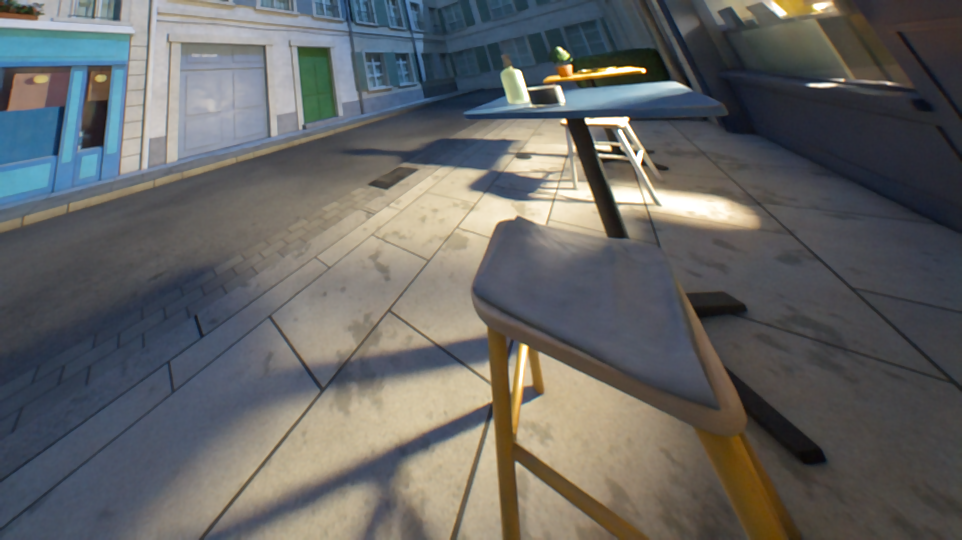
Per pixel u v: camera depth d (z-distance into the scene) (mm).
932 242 830
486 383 635
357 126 5734
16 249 1885
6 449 649
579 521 426
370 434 574
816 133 1313
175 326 959
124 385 765
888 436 464
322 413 626
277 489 513
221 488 526
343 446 561
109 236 1863
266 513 485
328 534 451
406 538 435
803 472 440
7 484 583
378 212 1603
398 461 526
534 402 586
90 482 566
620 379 307
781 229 978
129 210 2378
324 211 1735
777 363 589
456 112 5628
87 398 744
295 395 673
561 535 416
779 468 448
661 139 2112
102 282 1309
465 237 1223
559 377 625
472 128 3690
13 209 2739
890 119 913
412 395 634
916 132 855
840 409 505
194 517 494
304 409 639
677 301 365
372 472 516
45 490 564
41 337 1005
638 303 379
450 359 702
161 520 496
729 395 274
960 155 763
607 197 786
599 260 470
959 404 489
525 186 1650
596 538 409
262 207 1967
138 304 1107
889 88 915
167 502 518
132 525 495
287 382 707
